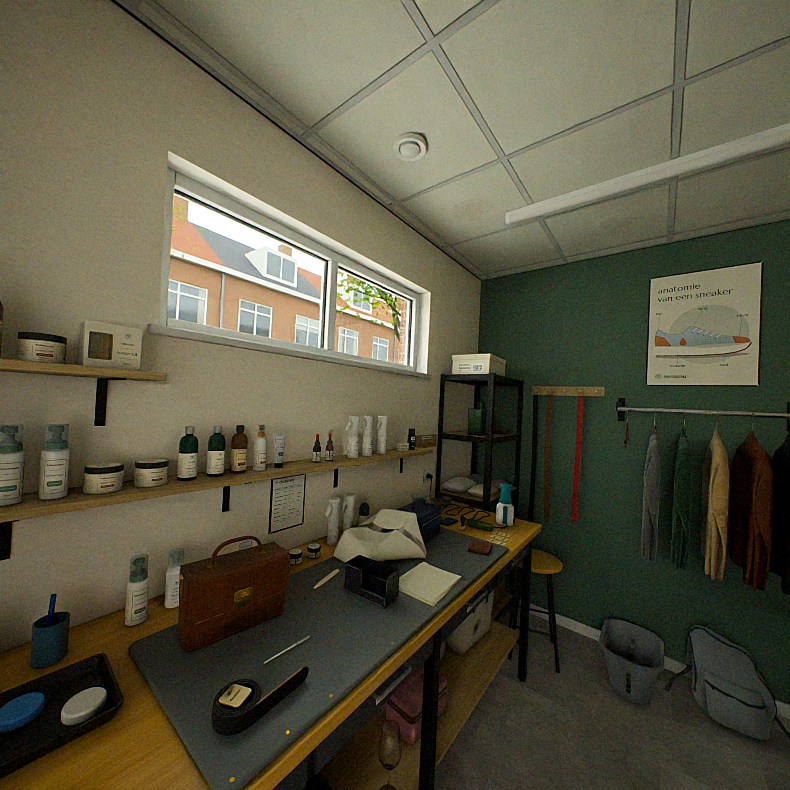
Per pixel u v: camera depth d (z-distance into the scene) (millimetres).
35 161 867
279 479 1445
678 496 1686
